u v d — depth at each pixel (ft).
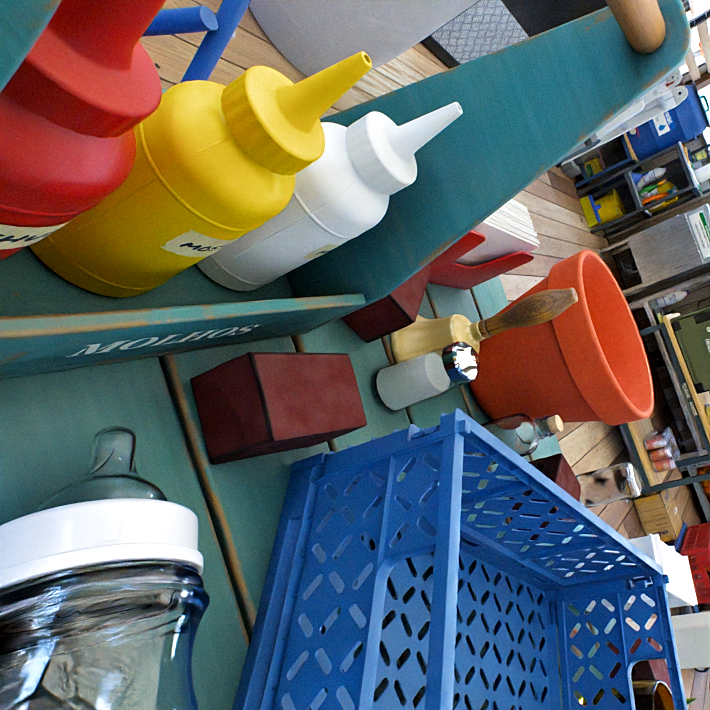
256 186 0.821
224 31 2.308
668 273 14.777
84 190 0.636
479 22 9.228
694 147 15.674
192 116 0.772
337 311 1.246
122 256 0.888
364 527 1.036
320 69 6.114
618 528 9.890
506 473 1.257
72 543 0.688
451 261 1.839
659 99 12.663
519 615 1.742
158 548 0.724
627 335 2.174
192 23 2.242
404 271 1.231
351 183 1.020
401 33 5.822
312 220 1.046
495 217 1.763
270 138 0.768
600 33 1.009
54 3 0.382
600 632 1.769
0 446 0.831
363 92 7.197
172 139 0.768
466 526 1.497
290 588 1.047
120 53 0.572
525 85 1.072
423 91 1.154
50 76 0.542
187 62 4.824
